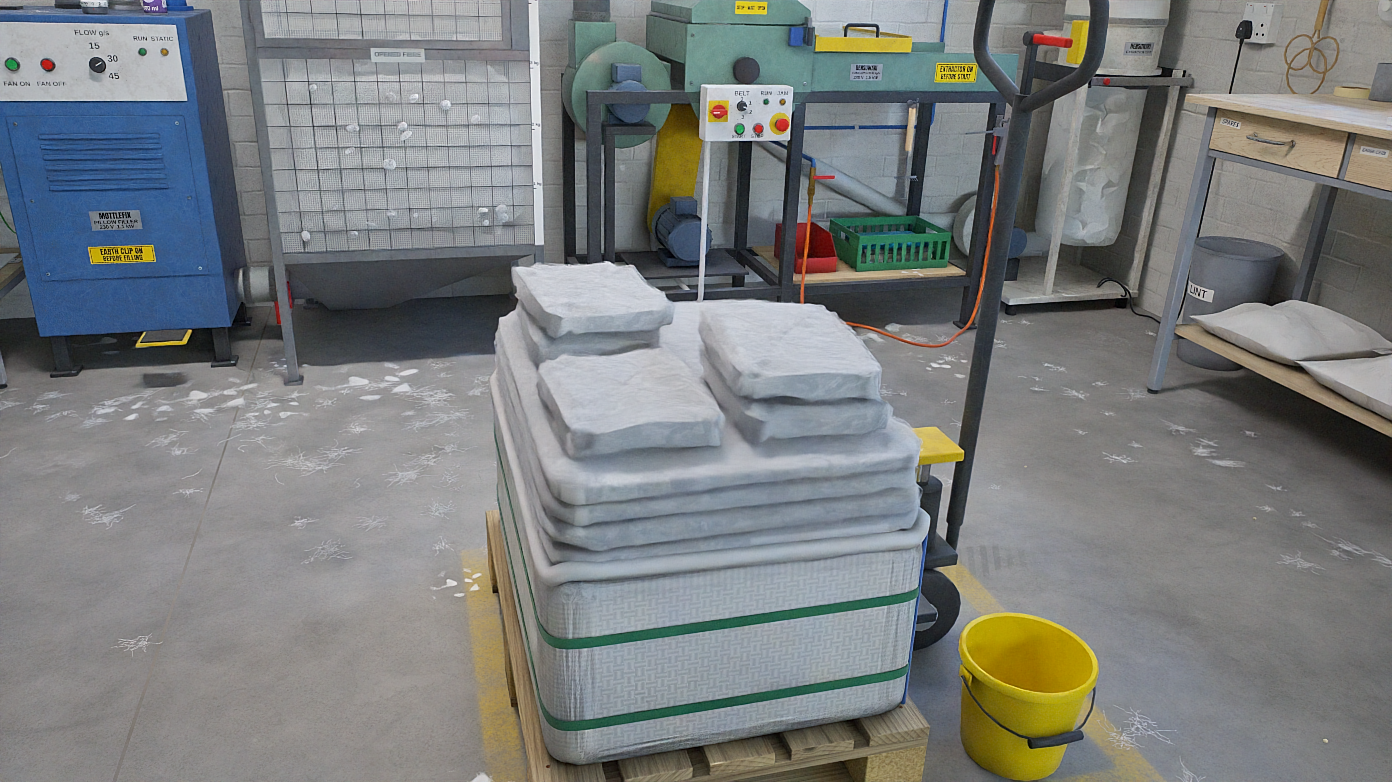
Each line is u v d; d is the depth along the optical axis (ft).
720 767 4.780
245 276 10.491
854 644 4.803
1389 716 5.906
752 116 10.110
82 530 7.330
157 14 9.165
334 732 5.513
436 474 8.292
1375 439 9.522
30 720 5.525
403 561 7.088
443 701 5.770
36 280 9.500
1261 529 7.883
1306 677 6.215
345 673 5.967
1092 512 8.049
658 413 4.431
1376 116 8.259
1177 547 7.593
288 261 9.465
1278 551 7.585
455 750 5.417
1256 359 9.340
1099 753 5.549
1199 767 5.474
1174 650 6.424
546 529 4.342
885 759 5.054
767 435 4.502
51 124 9.042
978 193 11.591
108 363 10.268
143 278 9.740
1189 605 6.892
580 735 4.576
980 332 5.790
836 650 4.787
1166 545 7.615
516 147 10.145
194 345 10.808
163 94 9.183
